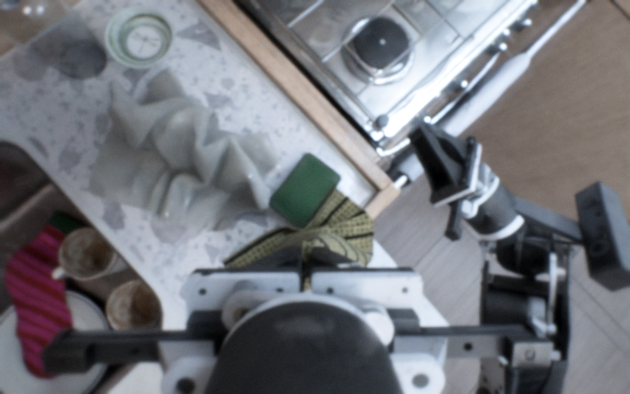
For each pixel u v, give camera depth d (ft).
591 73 2.325
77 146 1.464
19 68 1.481
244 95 1.576
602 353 4.686
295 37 1.617
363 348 0.261
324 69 1.612
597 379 4.628
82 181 1.446
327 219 1.520
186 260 1.449
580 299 4.757
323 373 0.216
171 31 1.502
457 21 1.939
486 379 1.340
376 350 0.274
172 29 1.500
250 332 0.280
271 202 1.414
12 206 1.868
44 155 1.444
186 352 0.351
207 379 0.319
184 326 1.418
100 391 1.390
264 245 1.485
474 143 1.181
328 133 1.535
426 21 1.917
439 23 1.797
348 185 1.572
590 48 2.215
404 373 0.327
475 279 4.630
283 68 1.555
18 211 1.904
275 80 1.553
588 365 4.641
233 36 1.559
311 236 0.809
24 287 1.800
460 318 4.535
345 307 0.315
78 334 0.378
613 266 0.908
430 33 1.909
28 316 1.815
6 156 1.585
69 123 1.473
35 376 1.799
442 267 4.602
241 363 0.242
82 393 1.792
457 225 0.992
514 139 3.346
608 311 4.779
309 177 1.449
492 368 1.294
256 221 1.504
